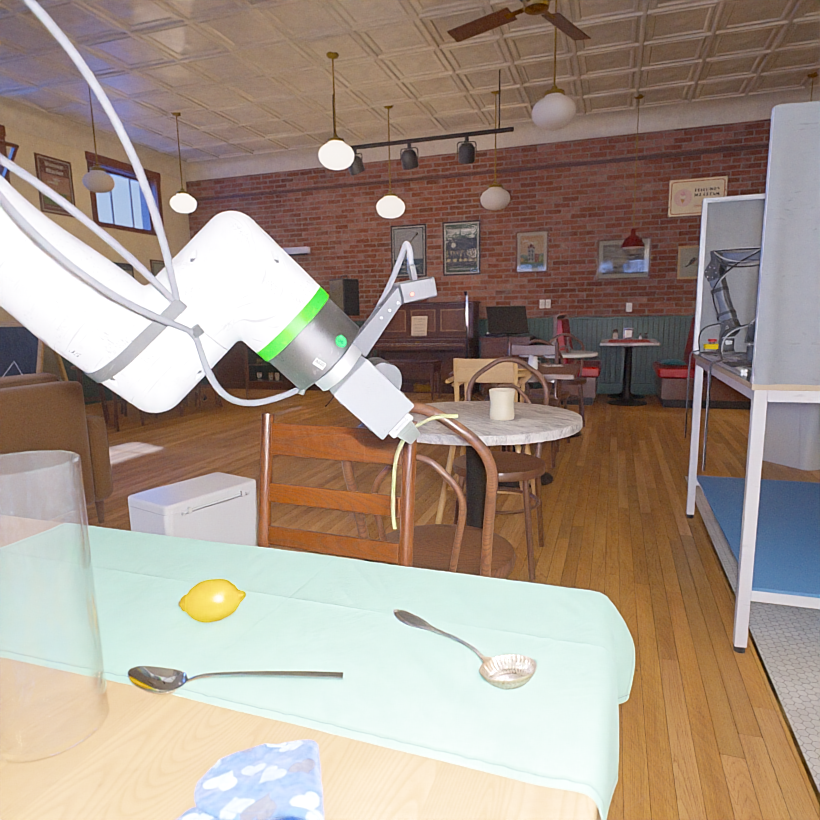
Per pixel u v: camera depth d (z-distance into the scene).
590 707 0.522
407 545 1.238
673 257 7.675
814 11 5.056
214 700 0.546
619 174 7.712
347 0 4.748
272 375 9.456
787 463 4.217
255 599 0.741
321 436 1.317
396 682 0.567
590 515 3.267
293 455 1.346
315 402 7.875
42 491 2.875
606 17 5.093
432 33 5.324
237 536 1.945
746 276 2.970
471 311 8.213
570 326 8.204
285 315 0.621
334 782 0.448
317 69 6.044
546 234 8.102
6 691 0.566
